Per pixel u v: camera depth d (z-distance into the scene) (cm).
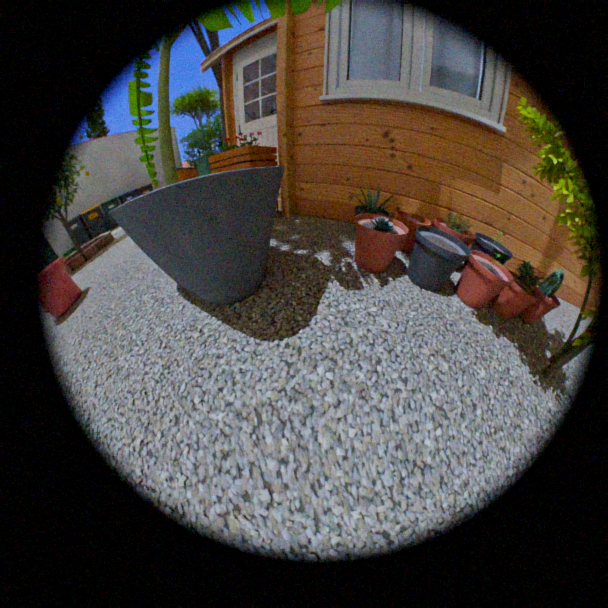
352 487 11.2
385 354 30.8
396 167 62.5
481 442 11.4
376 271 53.6
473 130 33.9
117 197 149.1
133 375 18.4
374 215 56.3
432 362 28.0
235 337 32.7
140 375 19.2
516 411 12.4
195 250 21.3
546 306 22.4
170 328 31.1
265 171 25.0
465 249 39.3
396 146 56.0
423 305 42.3
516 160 29.0
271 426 19.1
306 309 40.9
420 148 51.6
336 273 53.6
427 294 46.1
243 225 26.6
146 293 39.8
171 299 39.4
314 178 83.1
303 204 97.1
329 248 67.4
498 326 32.8
